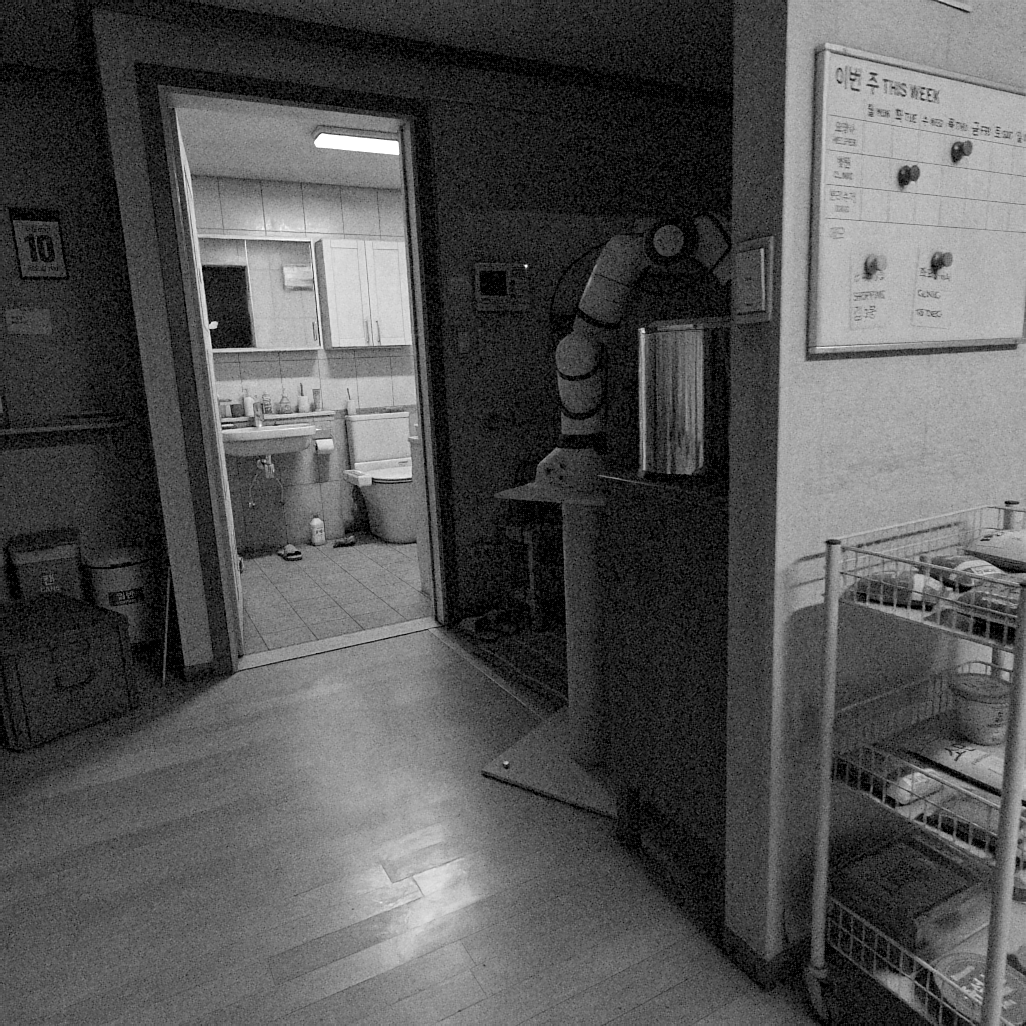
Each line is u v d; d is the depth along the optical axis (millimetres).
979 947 1193
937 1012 1080
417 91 2814
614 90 3214
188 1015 1296
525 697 2470
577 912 1496
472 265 3024
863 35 1066
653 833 1734
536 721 2306
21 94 2841
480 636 3015
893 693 1344
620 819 1692
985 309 1280
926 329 1212
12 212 2877
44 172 2911
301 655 2931
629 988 1309
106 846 1783
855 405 1177
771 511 1135
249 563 4437
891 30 1091
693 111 3426
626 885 1566
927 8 1120
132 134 2401
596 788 1903
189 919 1528
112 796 1999
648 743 1545
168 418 2576
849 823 1339
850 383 1164
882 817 1386
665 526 1400
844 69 1041
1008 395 1375
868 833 1373
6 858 1755
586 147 3191
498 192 3030
